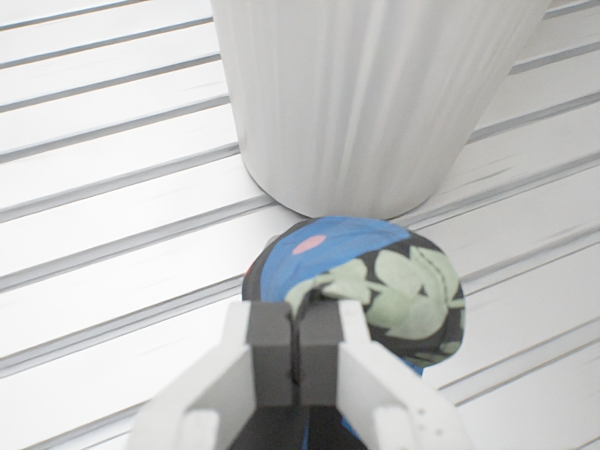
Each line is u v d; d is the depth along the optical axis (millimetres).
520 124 306
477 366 210
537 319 222
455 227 249
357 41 136
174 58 318
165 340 214
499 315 223
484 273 242
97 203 253
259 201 262
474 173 269
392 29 131
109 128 287
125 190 258
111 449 189
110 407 198
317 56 146
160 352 211
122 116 288
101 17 341
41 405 198
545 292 230
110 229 245
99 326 218
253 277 167
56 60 315
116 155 271
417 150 189
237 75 187
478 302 226
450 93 160
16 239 240
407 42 135
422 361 143
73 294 225
